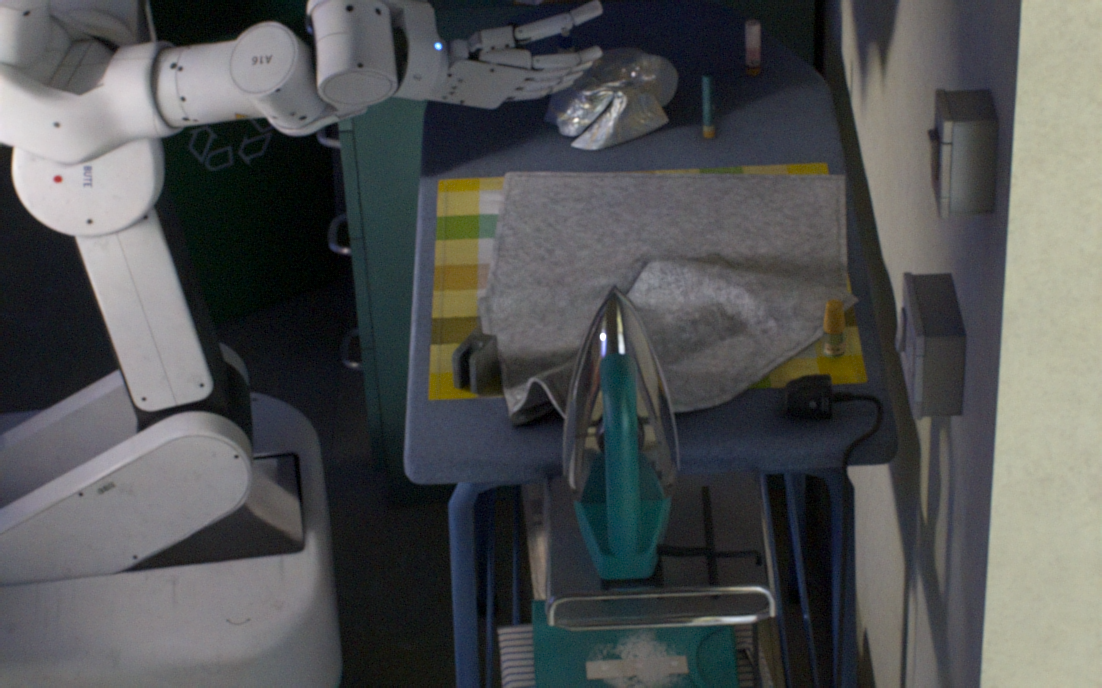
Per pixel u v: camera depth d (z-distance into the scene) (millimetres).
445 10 3423
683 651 3067
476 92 2680
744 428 2643
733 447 2619
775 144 3078
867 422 2642
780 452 2616
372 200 3583
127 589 3146
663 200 2981
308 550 3190
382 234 3613
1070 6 1909
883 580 3023
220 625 3086
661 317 2775
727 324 2771
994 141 2047
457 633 2793
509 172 3044
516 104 3178
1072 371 2086
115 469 3093
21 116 2669
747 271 2790
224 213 4153
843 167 3034
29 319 4300
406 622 3660
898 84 2680
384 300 3673
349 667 3591
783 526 3793
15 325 4288
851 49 3135
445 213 2987
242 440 3116
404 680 3565
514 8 3422
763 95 3170
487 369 2708
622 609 2461
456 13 3425
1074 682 2265
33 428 3248
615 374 2404
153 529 3146
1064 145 1973
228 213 4157
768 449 2617
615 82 3115
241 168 4127
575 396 2496
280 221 4221
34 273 4409
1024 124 1963
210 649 3060
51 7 2724
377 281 3655
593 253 2900
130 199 2884
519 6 3421
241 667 3070
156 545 3160
